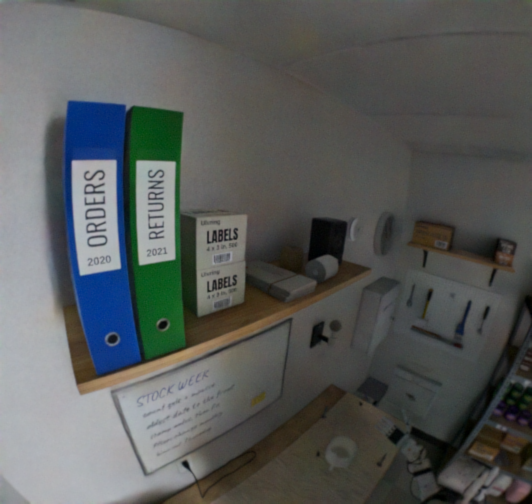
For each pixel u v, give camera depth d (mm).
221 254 502
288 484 919
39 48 296
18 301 386
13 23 235
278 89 739
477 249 1513
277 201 853
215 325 474
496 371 1398
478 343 1510
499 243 1262
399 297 2028
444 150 1495
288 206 897
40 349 429
